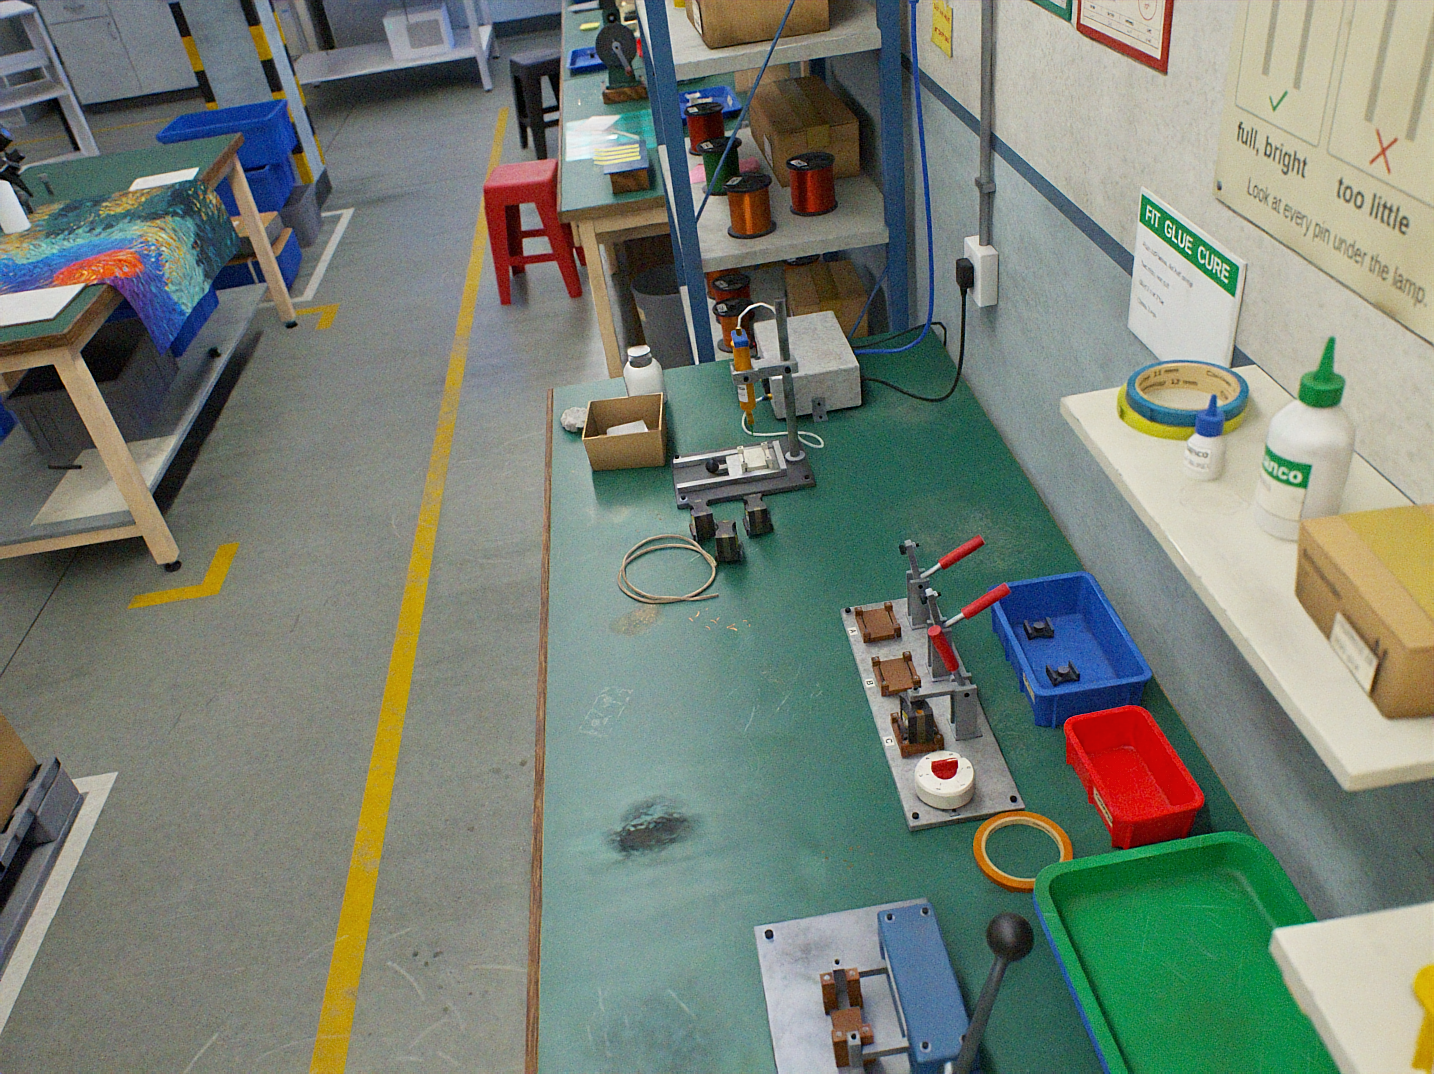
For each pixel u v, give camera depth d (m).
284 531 3.290
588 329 4.179
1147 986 1.003
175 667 2.827
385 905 2.142
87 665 2.881
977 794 1.212
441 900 2.135
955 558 1.395
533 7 8.849
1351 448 0.761
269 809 2.386
